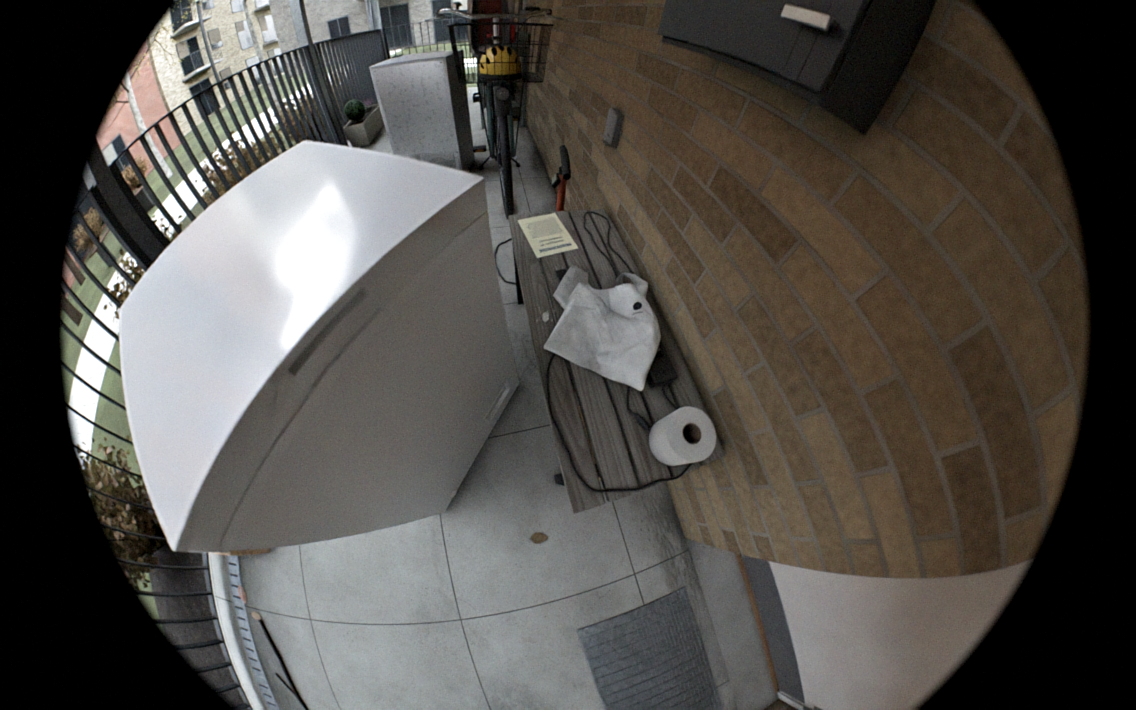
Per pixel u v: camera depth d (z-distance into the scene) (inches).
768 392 17.73
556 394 23.47
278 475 7.11
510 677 19.28
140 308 5.53
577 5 32.70
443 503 28.16
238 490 5.21
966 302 5.48
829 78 5.96
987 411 4.39
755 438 19.25
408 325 12.82
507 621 23.68
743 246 18.08
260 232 9.62
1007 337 3.65
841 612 13.50
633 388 24.65
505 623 23.50
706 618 25.08
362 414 11.51
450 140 59.11
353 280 8.73
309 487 8.85
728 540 22.70
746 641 22.58
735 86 14.42
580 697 18.33
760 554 18.22
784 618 20.31
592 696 18.49
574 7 33.97
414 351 14.08
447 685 17.14
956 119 3.73
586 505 18.79
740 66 9.57
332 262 9.09
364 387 11.15
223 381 5.69
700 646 22.65
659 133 24.27
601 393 24.02
